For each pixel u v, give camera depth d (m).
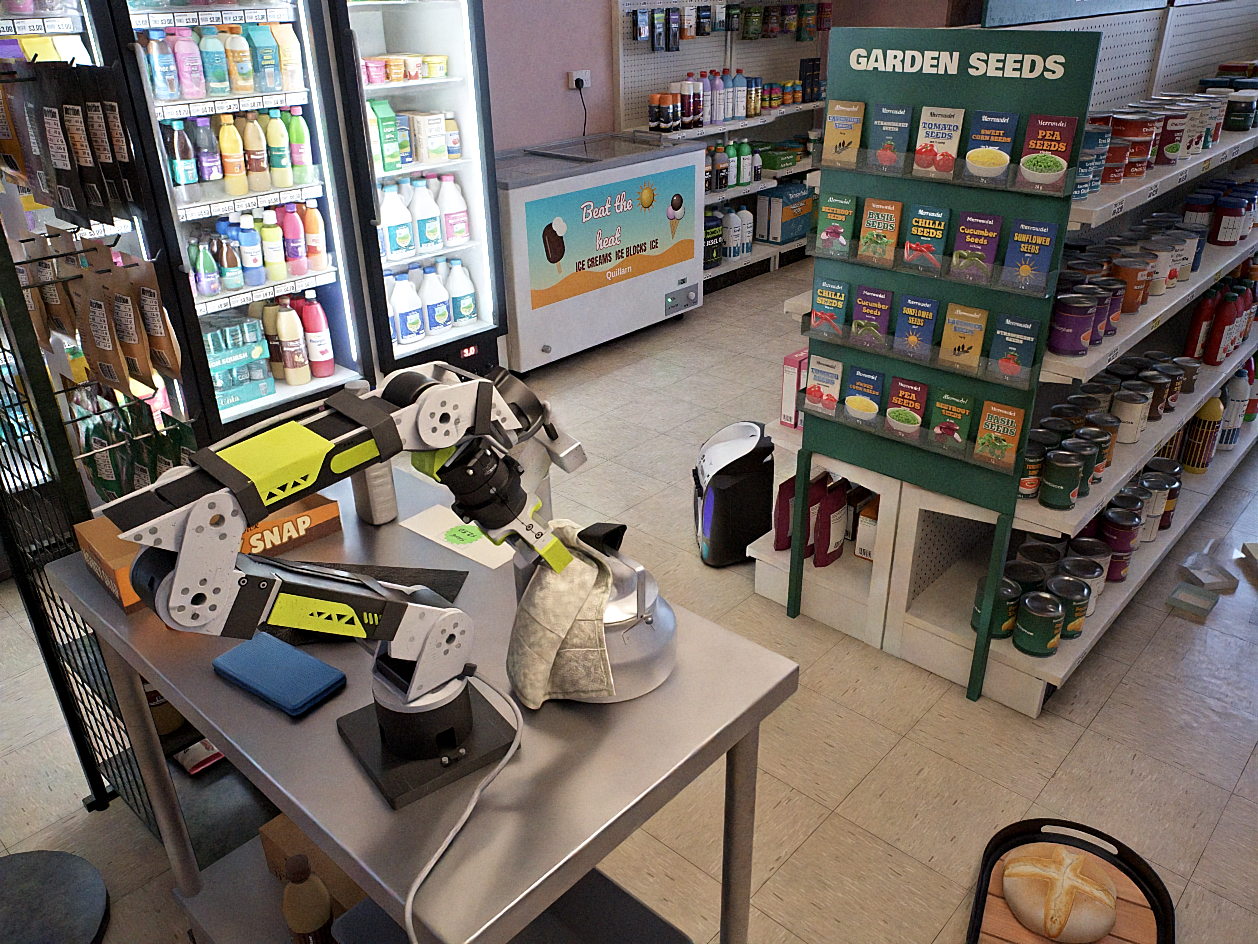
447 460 0.894
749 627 2.621
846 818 2.024
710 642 1.154
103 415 1.673
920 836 1.978
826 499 2.546
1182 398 2.630
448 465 0.894
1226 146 2.398
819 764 2.163
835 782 2.114
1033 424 2.500
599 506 3.235
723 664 1.117
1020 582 2.339
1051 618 2.209
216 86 2.909
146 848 1.990
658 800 0.965
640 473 3.443
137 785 1.788
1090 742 2.208
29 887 1.874
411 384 0.859
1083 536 2.534
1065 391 2.690
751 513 2.814
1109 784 2.094
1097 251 2.283
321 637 1.167
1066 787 2.088
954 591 2.507
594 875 1.449
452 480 0.904
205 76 2.898
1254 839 1.955
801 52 5.930
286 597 0.800
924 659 2.437
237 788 1.970
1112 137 2.051
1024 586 2.339
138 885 1.909
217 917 1.581
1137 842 1.954
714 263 5.290
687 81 4.979
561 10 4.540
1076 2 2.127
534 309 4.082
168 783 1.521
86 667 1.846
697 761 1.001
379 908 1.426
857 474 2.381
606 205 4.213
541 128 4.660
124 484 1.553
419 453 0.903
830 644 2.548
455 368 0.909
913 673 2.436
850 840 1.973
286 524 1.341
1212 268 2.521
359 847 0.892
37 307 1.585
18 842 2.011
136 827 2.040
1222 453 3.181
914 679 2.416
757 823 2.017
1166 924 1.755
